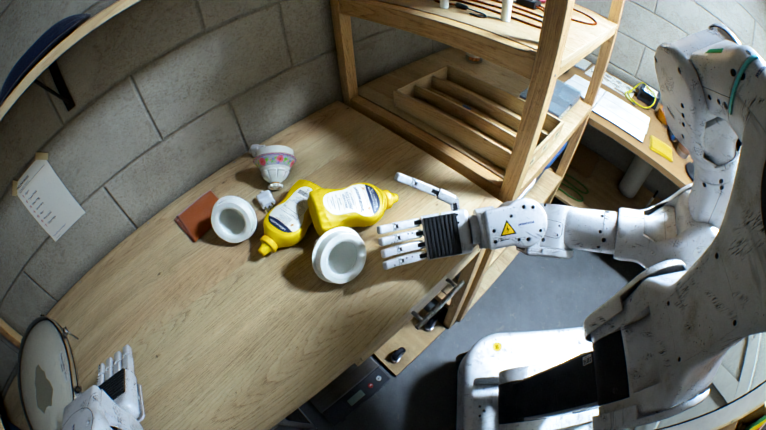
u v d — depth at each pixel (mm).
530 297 1426
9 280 369
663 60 237
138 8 430
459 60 1166
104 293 588
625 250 433
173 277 625
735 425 182
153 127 625
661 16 917
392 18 661
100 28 385
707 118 212
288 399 473
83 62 395
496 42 515
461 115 886
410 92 963
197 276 627
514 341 948
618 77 1345
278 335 548
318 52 857
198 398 460
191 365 500
